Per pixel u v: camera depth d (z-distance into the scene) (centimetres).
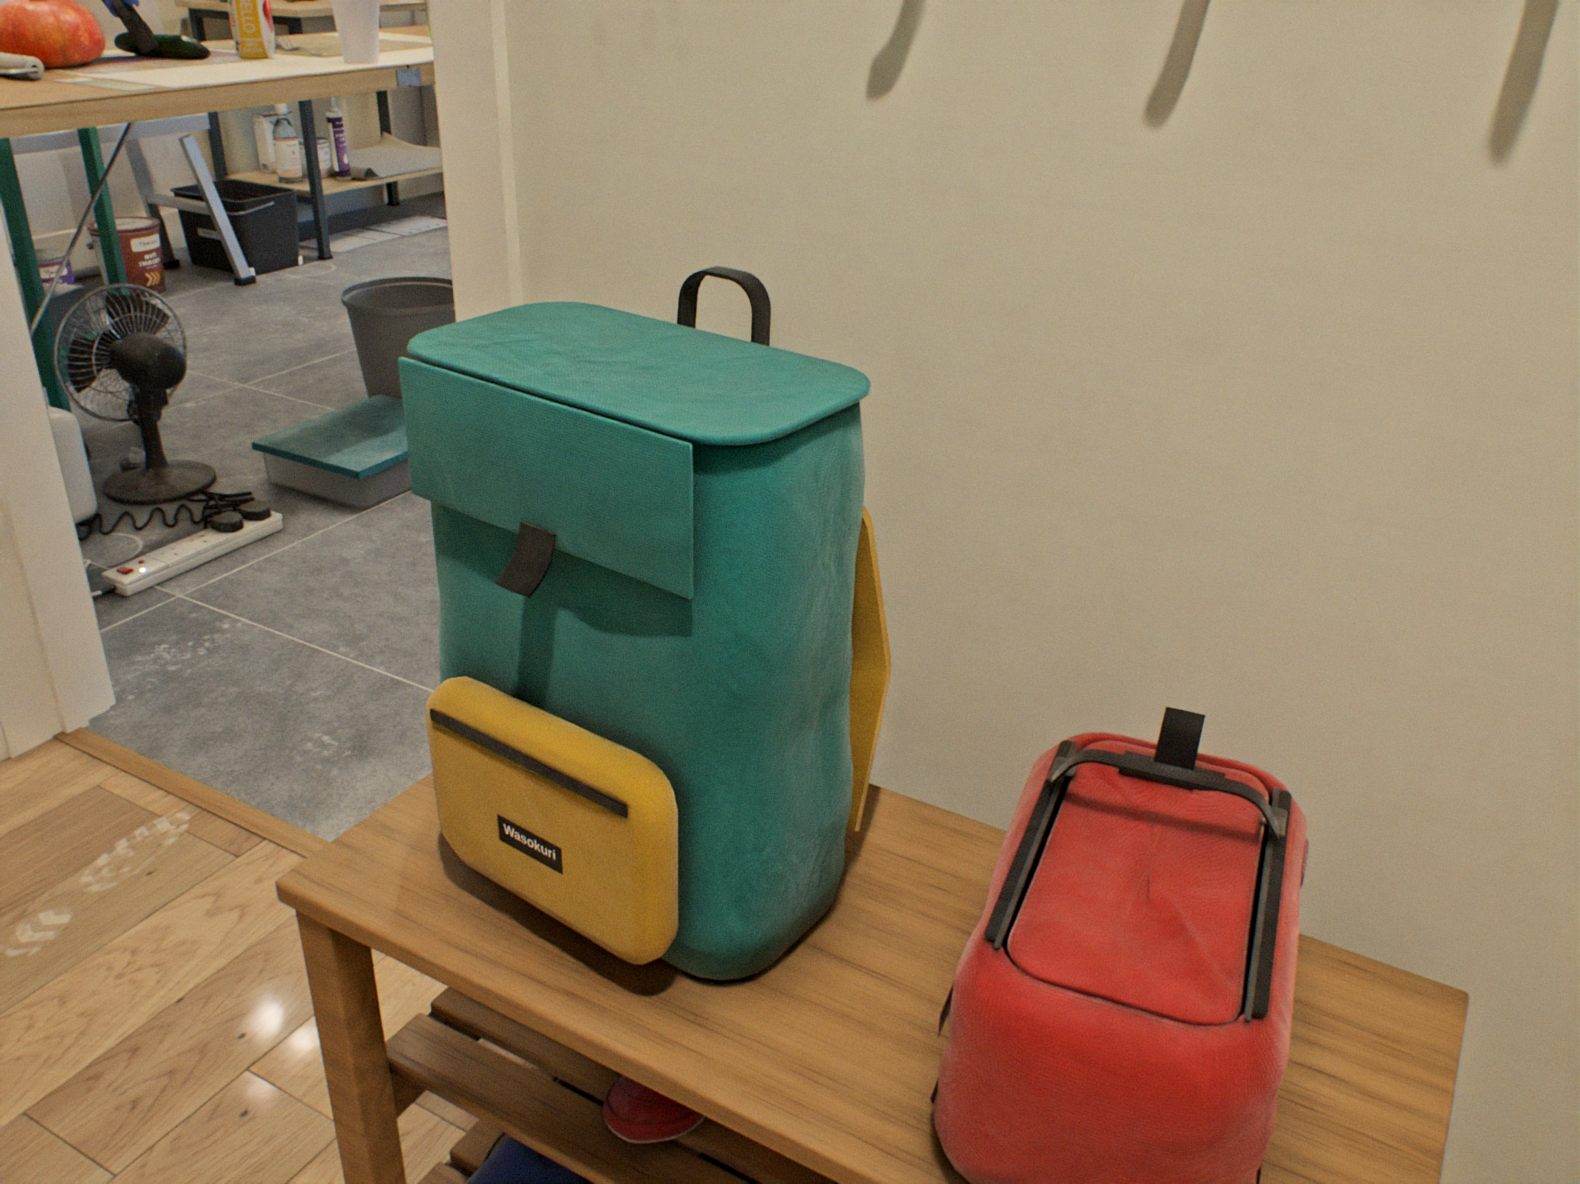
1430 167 70.0
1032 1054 63.4
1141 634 88.9
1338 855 87.8
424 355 75.5
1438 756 81.9
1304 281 75.3
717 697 72.0
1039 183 80.7
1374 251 72.9
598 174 96.7
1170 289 79.2
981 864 93.9
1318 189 73.1
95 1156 125.5
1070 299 82.5
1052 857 72.7
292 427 273.3
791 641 72.2
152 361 247.3
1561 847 80.2
